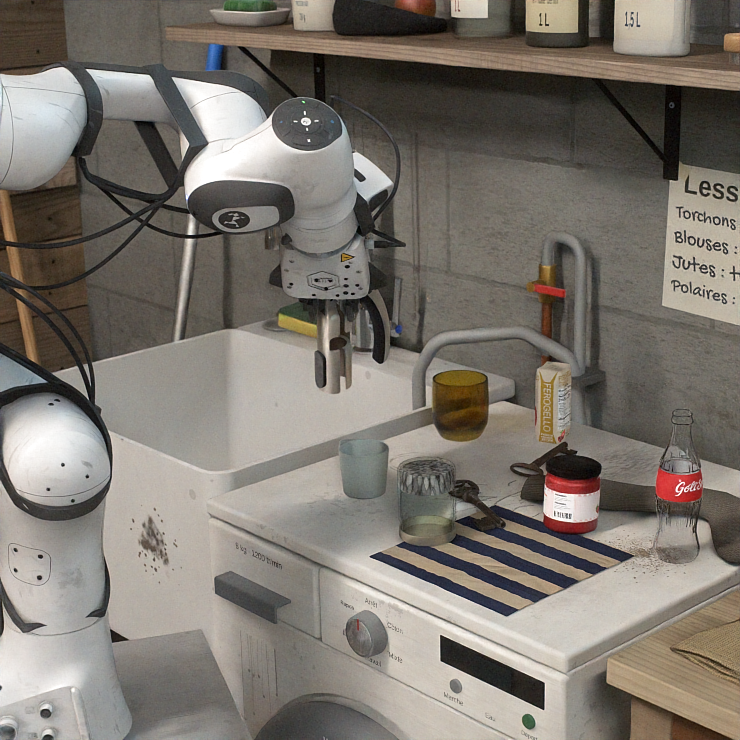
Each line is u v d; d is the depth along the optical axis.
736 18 1.958
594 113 2.160
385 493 1.969
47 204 3.167
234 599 1.915
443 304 2.472
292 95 2.538
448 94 2.363
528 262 2.315
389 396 2.428
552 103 2.213
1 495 1.544
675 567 1.736
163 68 1.624
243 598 1.900
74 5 3.076
